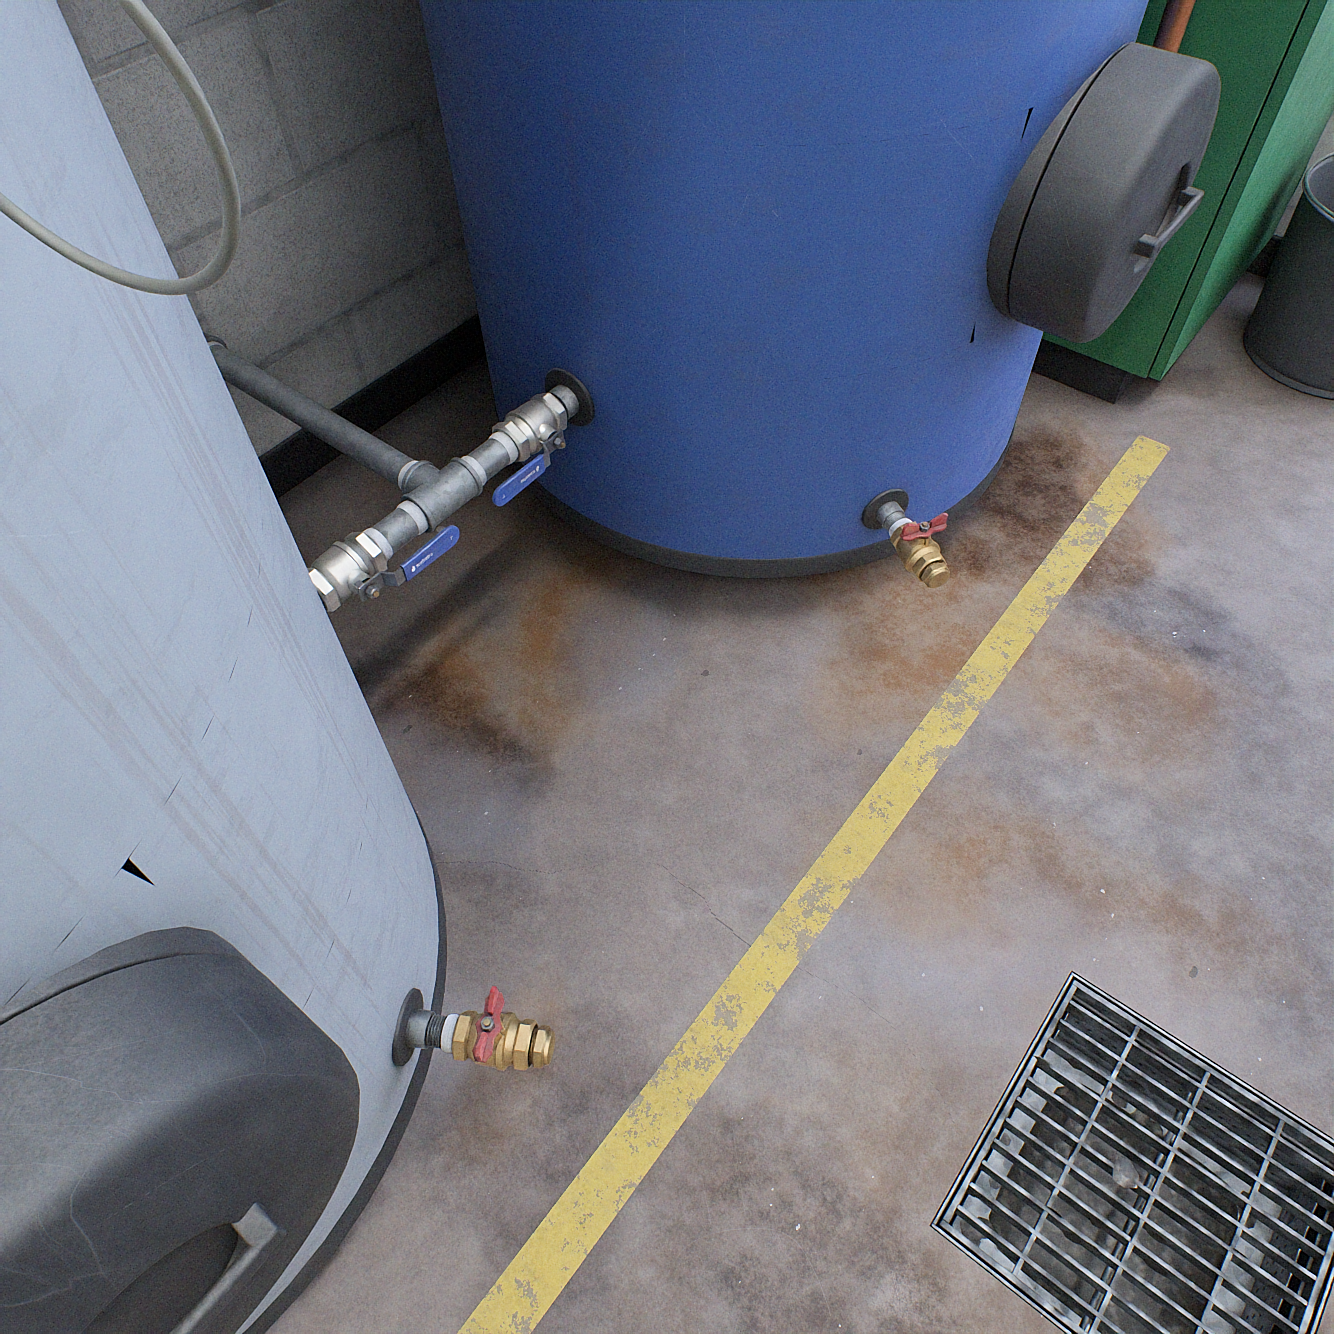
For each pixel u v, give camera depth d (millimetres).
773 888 1129
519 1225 932
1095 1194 1034
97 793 431
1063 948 1083
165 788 475
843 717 1267
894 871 1140
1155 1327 878
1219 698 1272
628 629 1359
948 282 991
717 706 1280
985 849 1155
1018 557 1425
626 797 1202
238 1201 460
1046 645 1329
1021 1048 1021
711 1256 915
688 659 1326
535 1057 828
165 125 1144
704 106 837
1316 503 1478
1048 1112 1086
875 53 799
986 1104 990
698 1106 992
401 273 1516
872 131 847
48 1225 371
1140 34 1266
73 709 407
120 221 443
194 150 1184
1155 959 1074
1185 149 936
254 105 1214
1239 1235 919
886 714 1268
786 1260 912
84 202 406
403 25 1319
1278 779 1200
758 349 1013
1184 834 1160
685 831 1173
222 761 519
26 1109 388
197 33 1124
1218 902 1110
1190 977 1061
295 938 627
